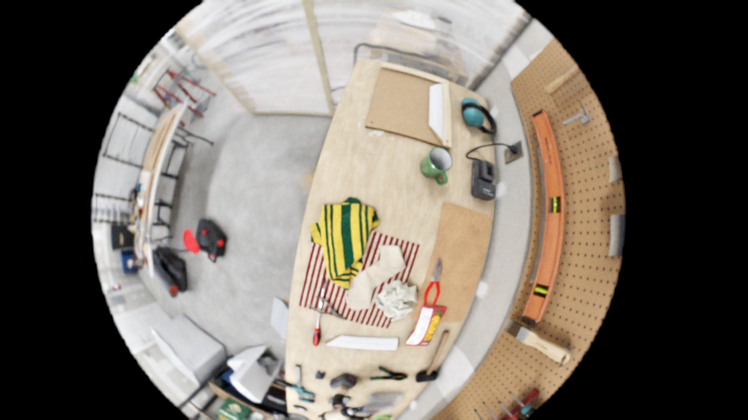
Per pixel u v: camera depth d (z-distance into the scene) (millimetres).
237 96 1126
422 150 571
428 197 561
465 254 547
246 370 840
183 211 1457
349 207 549
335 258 522
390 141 572
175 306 1366
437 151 498
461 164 569
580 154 122
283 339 1384
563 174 202
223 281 1415
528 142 360
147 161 748
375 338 525
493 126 558
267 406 799
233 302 1402
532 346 162
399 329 535
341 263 524
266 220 1455
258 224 1452
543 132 242
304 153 1489
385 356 526
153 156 729
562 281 164
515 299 332
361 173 565
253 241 1443
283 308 1336
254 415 538
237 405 553
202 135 1517
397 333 534
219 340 1358
